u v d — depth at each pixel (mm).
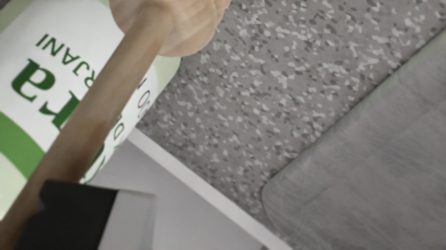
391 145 364
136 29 167
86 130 145
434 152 355
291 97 379
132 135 450
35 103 331
